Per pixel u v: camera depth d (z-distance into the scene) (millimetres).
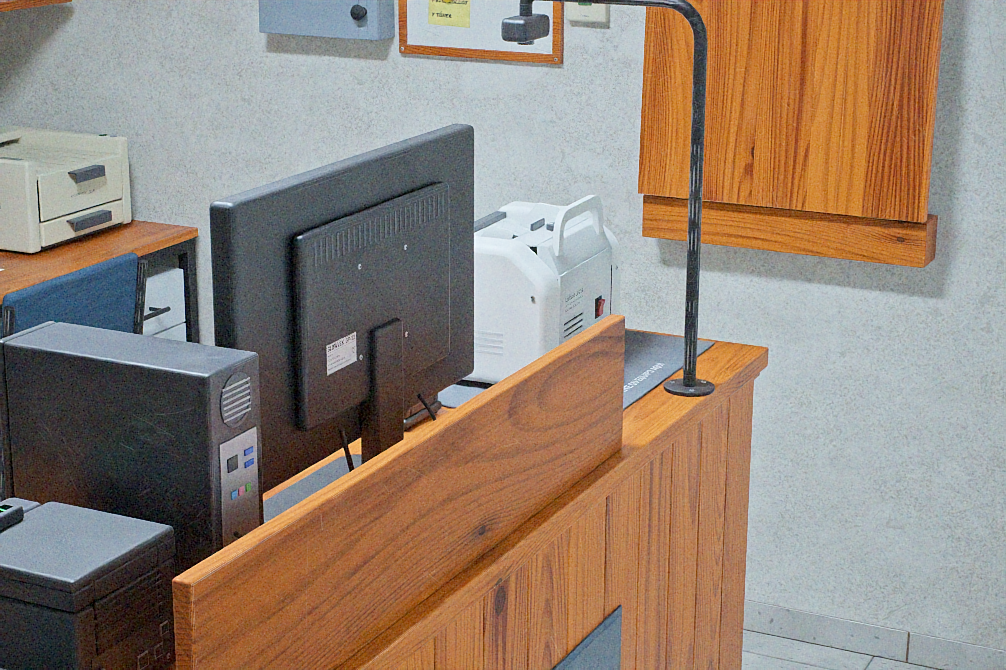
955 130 3568
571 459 2174
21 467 1826
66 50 4469
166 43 4335
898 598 3858
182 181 4411
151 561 1670
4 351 1799
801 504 3903
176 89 4354
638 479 2381
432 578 1887
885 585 3863
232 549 1564
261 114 4265
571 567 2216
